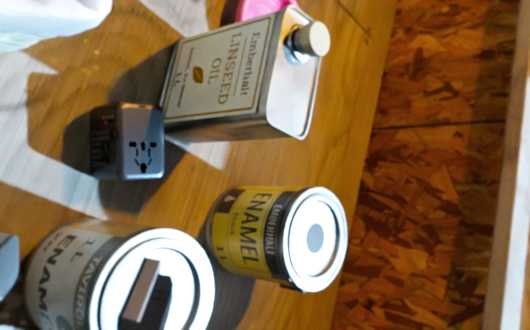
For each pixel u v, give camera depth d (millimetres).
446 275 668
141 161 442
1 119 406
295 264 491
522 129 669
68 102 449
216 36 485
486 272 636
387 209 769
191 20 556
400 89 846
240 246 526
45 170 432
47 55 435
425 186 742
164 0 529
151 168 450
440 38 833
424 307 671
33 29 242
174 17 539
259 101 414
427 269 689
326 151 745
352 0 807
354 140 805
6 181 408
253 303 622
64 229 427
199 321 399
